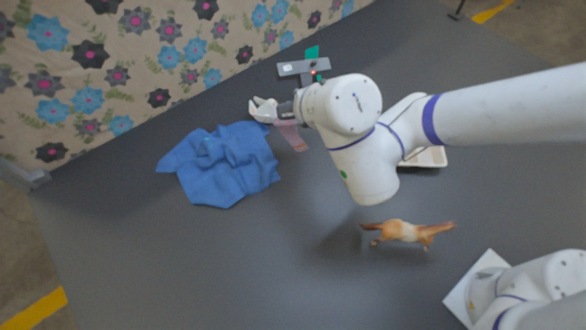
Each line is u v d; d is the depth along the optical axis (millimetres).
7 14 676
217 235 895
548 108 370
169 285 822
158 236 891
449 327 775
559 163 1035
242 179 961
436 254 871
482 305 738
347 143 538
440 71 1266
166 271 840
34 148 919
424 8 1498
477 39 1377
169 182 985
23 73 771
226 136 1068
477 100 457
